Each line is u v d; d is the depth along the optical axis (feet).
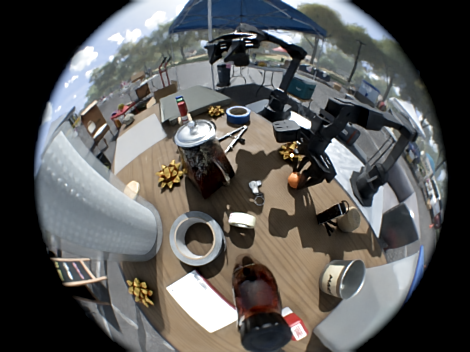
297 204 0.940
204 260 0.586
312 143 0.664
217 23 5.021
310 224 0.844
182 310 0.441
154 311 0.363
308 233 0.806
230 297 0.555
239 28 0.543
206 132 0.621
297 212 0.903
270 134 1.405
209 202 0.939
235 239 0.794
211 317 0.421
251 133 1.400
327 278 0.509
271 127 1.489
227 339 0.305
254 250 0.753
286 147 1.197
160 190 0.974
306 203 0.944
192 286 0.554
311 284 0.572
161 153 1.220
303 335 0.187
